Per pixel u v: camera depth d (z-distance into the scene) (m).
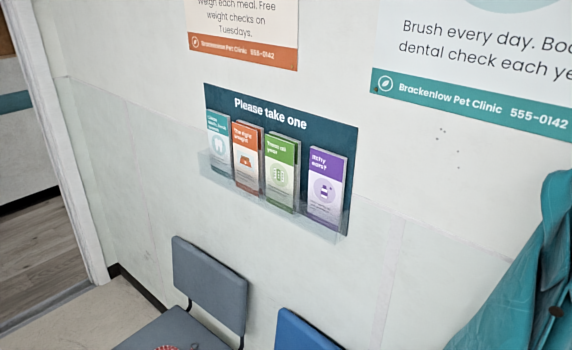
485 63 0.641
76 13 1.615
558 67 0.575
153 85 1.401
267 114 1.041
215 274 1.454
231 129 1.171
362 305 1.073
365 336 1.113
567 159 0.614
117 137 1.790
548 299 0.588
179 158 1.465
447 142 0.740
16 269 2.616
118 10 1.377
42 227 3.028
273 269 1.309
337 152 0.925
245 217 1.307
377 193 0.898
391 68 0.758
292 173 1.015
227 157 1.215
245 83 1.065
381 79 0.781
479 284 0.802
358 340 1.141
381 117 0.818
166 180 1.607
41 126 1.966
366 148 0.873
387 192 0.878
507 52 0.613
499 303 0.642
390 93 0.779
